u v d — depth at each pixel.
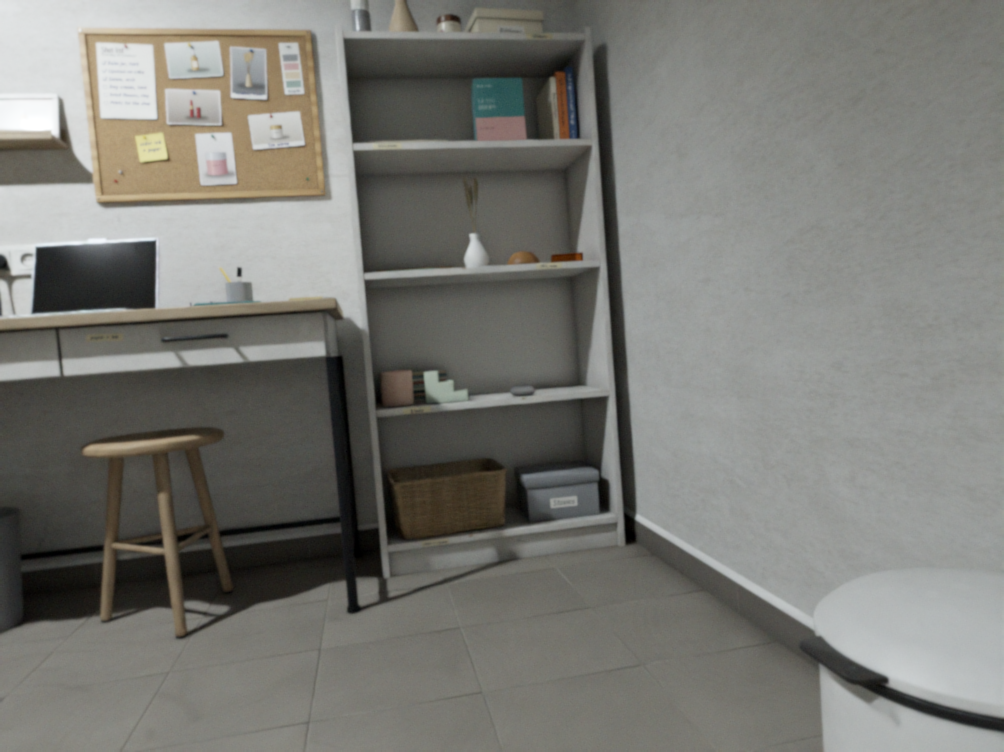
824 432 1.178
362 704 1.237
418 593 1.777
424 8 2.160
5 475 1.989
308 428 2.145
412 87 2.143
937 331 0.928
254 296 2.099
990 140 0.827
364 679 1.331
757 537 1.417
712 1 1.410
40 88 1.966
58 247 1.841
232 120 2.056
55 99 1.958
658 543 1.902
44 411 2.002
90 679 1.422
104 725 1.232
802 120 1.164
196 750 1.130
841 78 1.065
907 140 0.950
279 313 1.628
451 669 1.344
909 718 0.499
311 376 2.140
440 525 1.957
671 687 1.215
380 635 1.531
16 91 1.955
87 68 1.972
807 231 1.177
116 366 1.556
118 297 1.824
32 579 2.005
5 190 1.959
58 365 1.534
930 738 0.489
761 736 1.050
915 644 0.512
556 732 1.102
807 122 1.152
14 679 1.449
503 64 2.087
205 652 1.512
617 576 1.789
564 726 1.118
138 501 2.060
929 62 0.903
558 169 2.229
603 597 1.654
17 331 1.561
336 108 2.122
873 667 0.518
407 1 2.149
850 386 1.105
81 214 1.999
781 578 1.344
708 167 1.483
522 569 1.900
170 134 2.025
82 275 1.829
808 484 1.234
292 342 1.627
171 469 2.074
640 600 1.623
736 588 1.499
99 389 2.027
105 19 1.990
